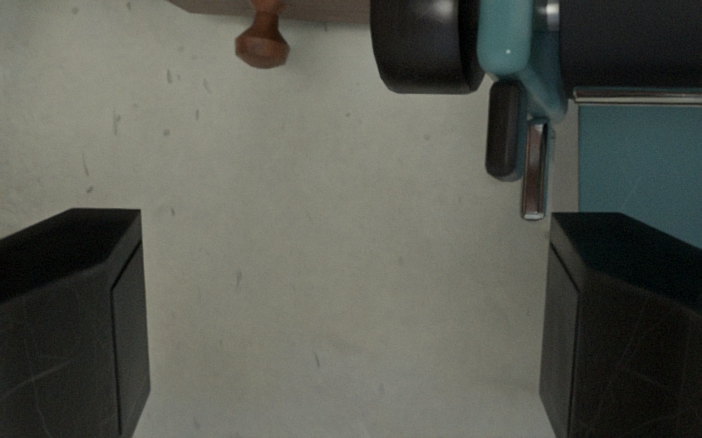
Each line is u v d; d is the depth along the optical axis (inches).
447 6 7.51
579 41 7.25
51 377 4.13
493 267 21.55
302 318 22.82
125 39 24.94
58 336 4.13
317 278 22.79
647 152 9.17
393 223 22.34
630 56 7.20
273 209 23.28
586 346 4.37
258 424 22.92
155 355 23.90
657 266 4.29
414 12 7.59
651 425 4.12
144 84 24.66
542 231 21.29
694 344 3.83
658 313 4.00
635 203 9.39
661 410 4.06
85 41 25.30
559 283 4.78
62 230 4.69
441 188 22.07
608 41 7.19
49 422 4.16
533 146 8.77
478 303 21.58
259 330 23.12
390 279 22.25
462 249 21.80
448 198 22.00
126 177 24.58
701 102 6.99
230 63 23.97
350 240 22.62
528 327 21.20
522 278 21.34
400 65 7.84
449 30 7.55
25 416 4.05
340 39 23.13
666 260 4.37
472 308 21.61
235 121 23.79
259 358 23.06
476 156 21.88
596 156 9.33
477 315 21.57
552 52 8.13
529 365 21.13
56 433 4.21
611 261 4.35
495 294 21.49
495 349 21.38
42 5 25.81
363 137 22.74
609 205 9.48
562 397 4.69
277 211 23.24
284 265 23.07
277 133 23.42
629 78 7.35
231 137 23.78
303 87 23.32
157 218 24.21
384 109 22.64
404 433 21.84
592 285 4.28
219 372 23.34
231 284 23.45
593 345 4.33
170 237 24.06
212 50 24.15
